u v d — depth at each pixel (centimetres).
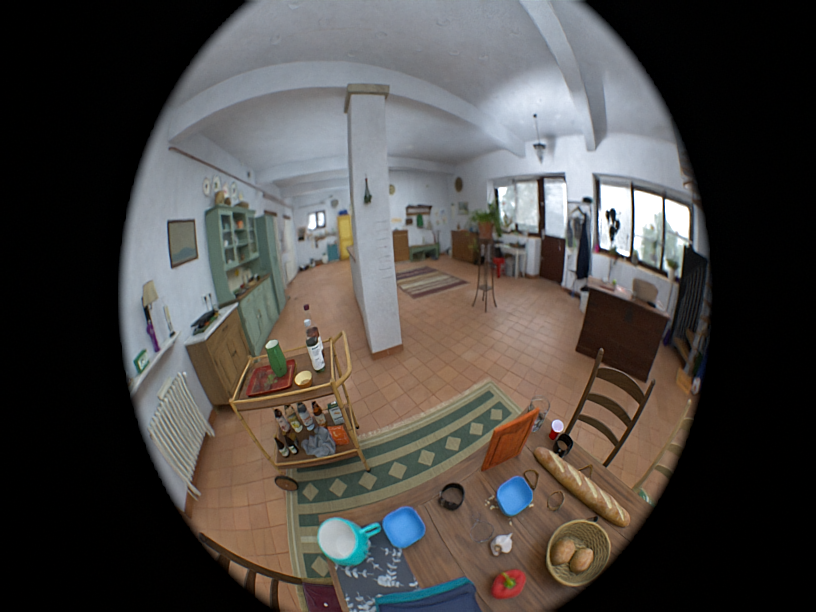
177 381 54.4
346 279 574.2
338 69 120.6
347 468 106.7
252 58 47.2
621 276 207.2
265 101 96.3
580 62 56.6
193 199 94.8
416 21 78.1
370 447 125.1
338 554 20.4
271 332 293.7
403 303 376.1
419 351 238.0
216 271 156.8
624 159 135.2
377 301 211.8
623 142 121.2
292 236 728.2
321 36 71.4
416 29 89.0
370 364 220.3
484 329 267.5
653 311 77.4
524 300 338.8
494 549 20.7
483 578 15.0
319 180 612.8
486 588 12.1
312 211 811.0
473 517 32.1
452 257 724.0
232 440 93.2
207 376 100.9
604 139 161.6
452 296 387.8
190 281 102.8
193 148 66.5
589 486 21.8
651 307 83.4
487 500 35.8
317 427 108.1
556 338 217.0
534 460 42.1
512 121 269.5
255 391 73.0
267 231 316.3
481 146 428.5
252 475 74.9
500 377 180.3
